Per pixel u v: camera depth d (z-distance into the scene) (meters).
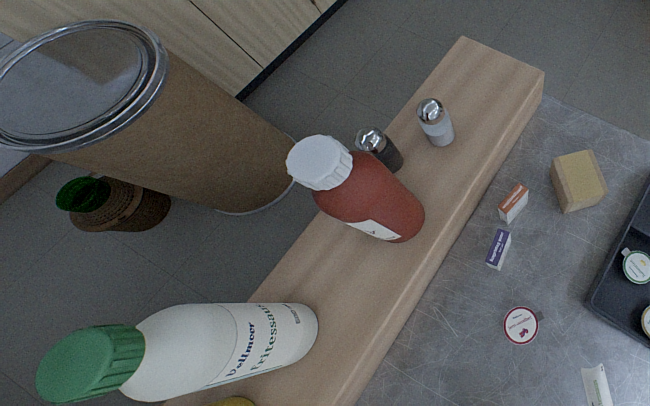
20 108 0.832
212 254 1.333
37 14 0.923
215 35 1.323
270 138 1.317
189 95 0.985
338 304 0.391
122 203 1.233
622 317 0.473
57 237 1.334
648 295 0.486
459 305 0.474
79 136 0.825
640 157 0.576
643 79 1.752
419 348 0.452
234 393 0.354
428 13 1.866
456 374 0.442
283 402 0.353
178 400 0.350
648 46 1.839
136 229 1.320
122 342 0.204
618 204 0.542
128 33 0.934
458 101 0.505
